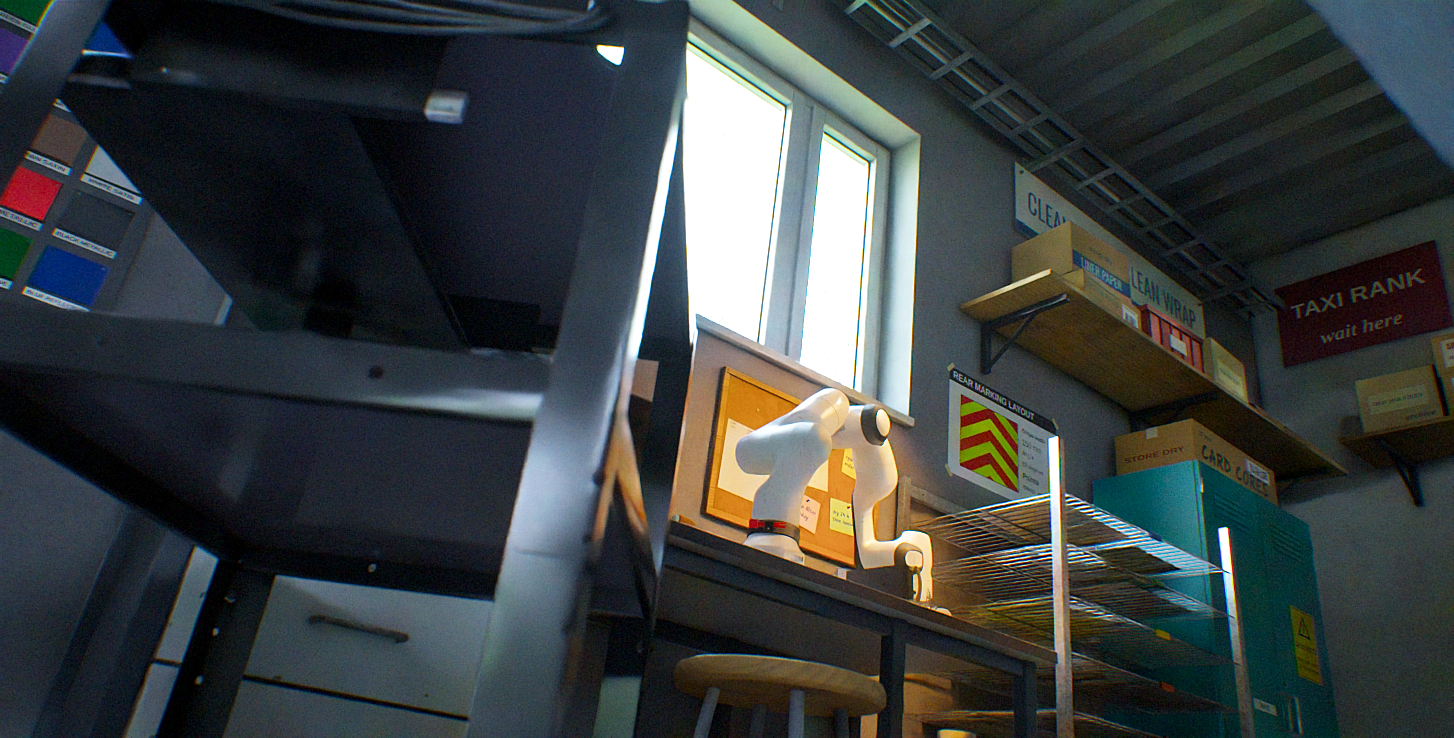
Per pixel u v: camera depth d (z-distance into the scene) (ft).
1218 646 11.348
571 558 2.213
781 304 11.250
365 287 4.080
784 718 9.031
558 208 3.998
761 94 12.355
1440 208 16.659
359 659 4.729
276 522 3.990
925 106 13.516
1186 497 12.266
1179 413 14.096
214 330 2.454
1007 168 14.447
